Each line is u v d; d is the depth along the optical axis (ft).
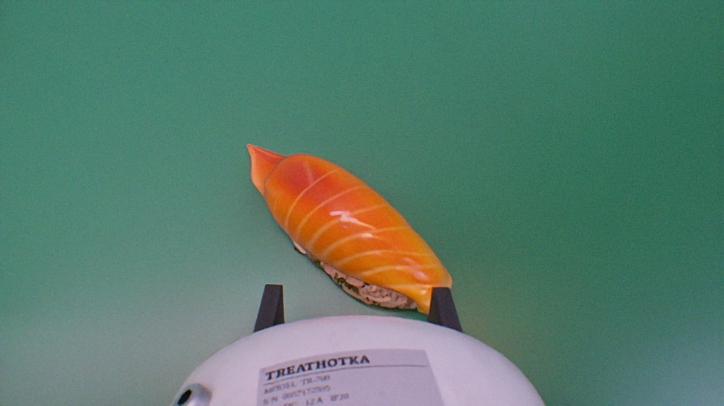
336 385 0.223
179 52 0.588
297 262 0.498
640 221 0.522
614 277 0.500
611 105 0.574
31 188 0.521
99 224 0.508
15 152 0.536
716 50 0.606
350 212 0.424
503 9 0.623
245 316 0.478
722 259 0.509
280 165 0.487
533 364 0.467
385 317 0.280
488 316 0.483
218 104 0.563
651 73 0.592
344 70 0.584
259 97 0.568
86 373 0.456
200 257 0.498
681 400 0.459
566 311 0.486
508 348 0.472
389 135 0.554
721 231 0.520
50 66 0.577
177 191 0.524
